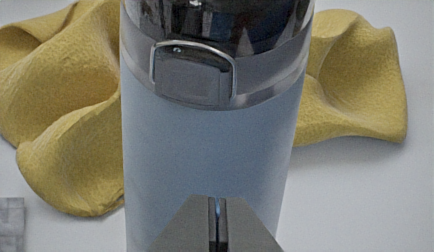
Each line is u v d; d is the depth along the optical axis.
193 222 0.250
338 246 0.593
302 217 0.605
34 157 0.589
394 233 0.601
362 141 0.646
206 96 0.378
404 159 0.638
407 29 0.714
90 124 0.593
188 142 0.411
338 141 0.645
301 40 0.390
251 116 0.401
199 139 0.408
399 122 0.641
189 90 0.378
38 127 0.626
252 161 0.426
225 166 0.423
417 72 0.688
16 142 0.624
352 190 0.620
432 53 0.700
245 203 0.269
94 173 0.606
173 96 0.381
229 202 0.269
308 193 0.617
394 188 0.623
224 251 0.244
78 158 0.601
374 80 0.665
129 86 0.413
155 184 0.444
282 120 0.419
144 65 0.391
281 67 0.389
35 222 0.593
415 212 0.611
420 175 0.630
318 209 0.610
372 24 0.716
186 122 0.402
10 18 0.701
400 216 0.609
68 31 0.614
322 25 0.665
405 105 0.648
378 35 0.661
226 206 0.266
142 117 0.416
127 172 0.466
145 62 0.389
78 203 0.595
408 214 0.610
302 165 0.631
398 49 0.701
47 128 0.598
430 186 0.625
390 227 0.603
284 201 0.612
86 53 0.613
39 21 0.679
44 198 0.590
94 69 0.615
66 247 0.583
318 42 0.622
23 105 0.618
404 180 0.627
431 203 0.616
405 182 0.626
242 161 0.423
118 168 0.609
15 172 0.615
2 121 0.623
